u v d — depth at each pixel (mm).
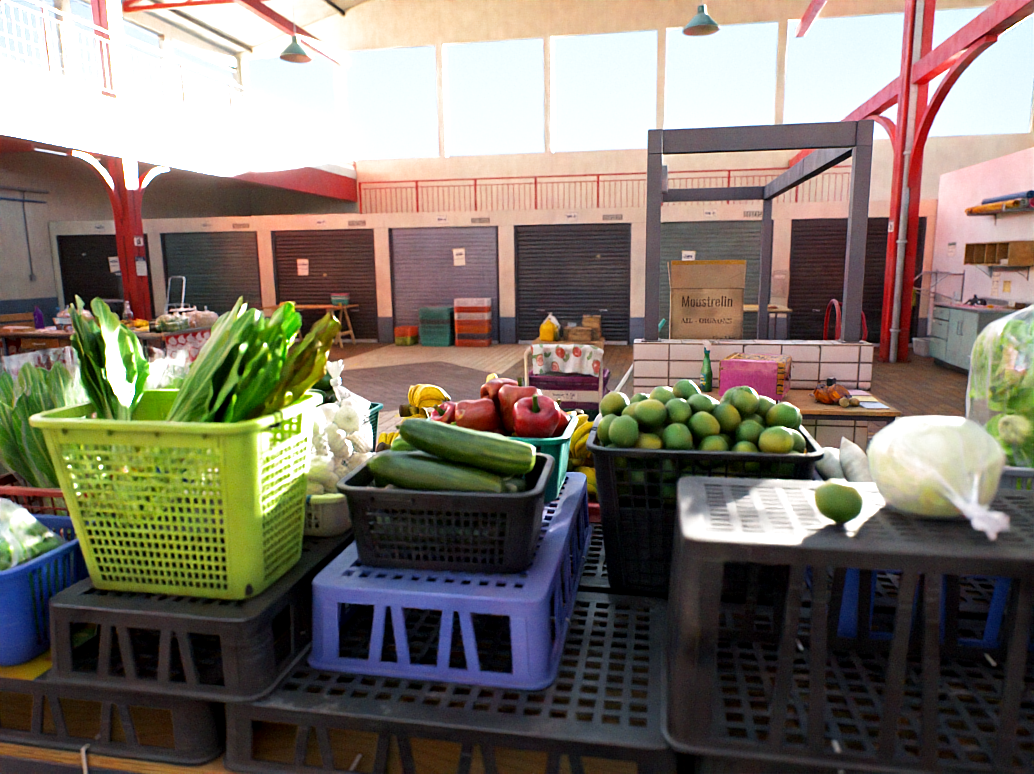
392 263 13469
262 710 915
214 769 935
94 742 970
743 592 1169
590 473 1621
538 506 1058
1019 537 784
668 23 18830
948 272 10587
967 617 1132
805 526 824
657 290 4021
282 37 20754
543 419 1257
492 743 862
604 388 5294
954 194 10950
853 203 3762
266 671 936
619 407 1237
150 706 947
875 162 18508
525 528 990
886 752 777
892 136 10571
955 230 10887
